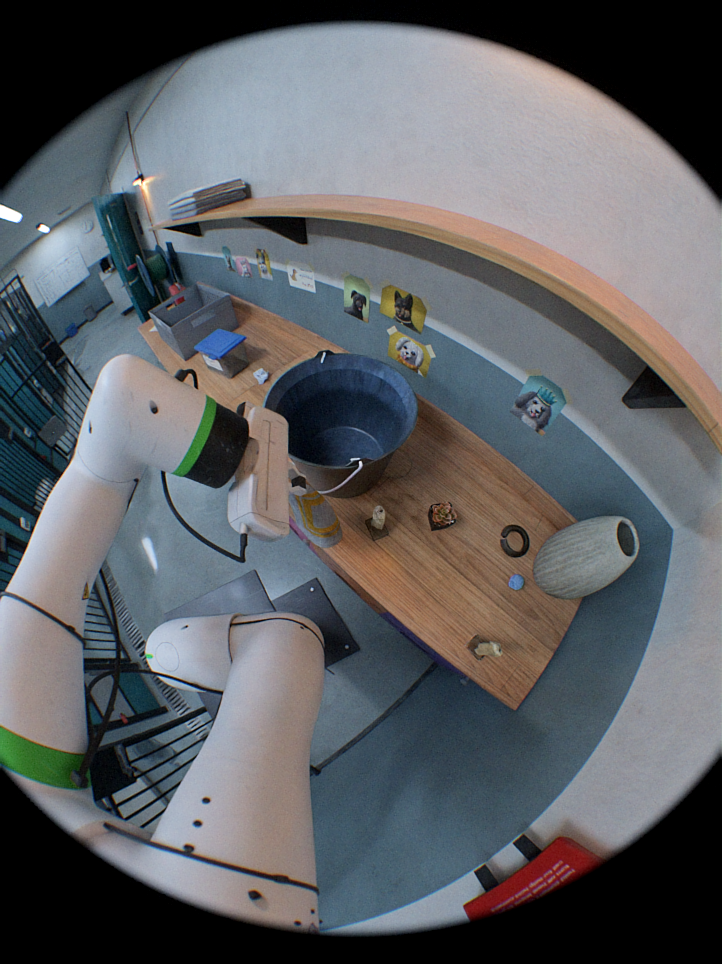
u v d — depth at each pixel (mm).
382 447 778
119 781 236
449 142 215
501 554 651
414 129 217
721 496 211
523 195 233
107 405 188
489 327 494
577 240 232
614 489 470
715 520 217
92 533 198
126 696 822
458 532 682
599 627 433
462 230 234
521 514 702
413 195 358
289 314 982
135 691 916
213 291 1018
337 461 768
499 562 641
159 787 674
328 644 1298
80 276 2746
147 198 925
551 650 519
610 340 308
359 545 667
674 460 302
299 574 1488
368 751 816
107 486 235
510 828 138
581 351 370
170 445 245
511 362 513
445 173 280
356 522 695
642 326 167
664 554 350
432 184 315
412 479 752
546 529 679
